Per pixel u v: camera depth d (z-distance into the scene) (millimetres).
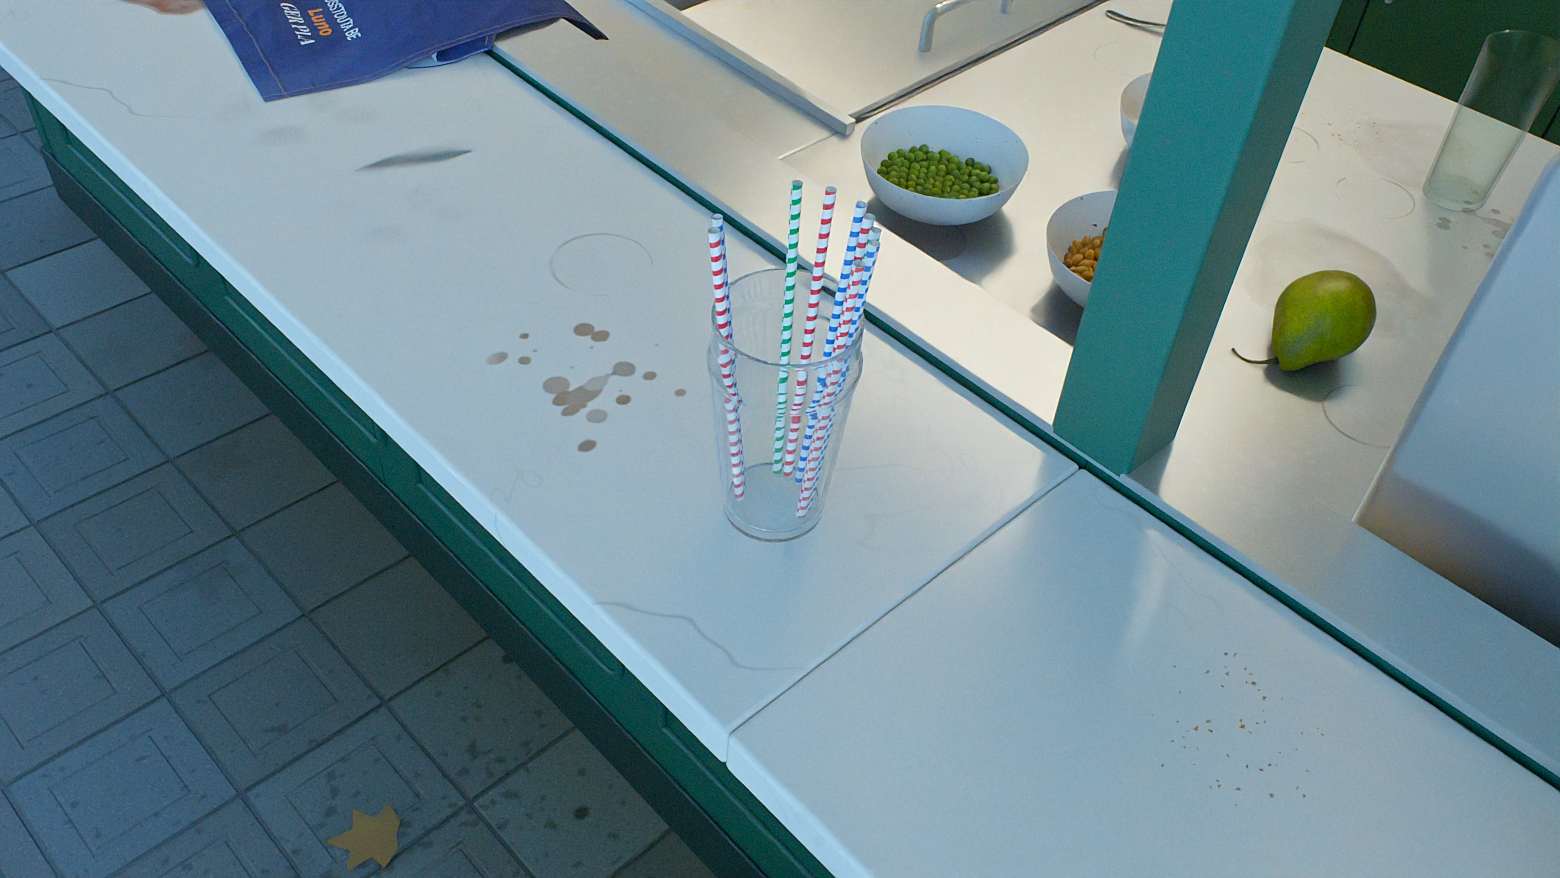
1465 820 705
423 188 1041
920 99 1275
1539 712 739
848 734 715
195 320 2310
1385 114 1295
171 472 2130
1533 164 1245
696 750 1579
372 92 1131
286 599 1969
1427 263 1131
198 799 1742
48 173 2656
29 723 1809
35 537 2026
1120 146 1235
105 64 1132
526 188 1050
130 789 1748
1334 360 1036
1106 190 1183
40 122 2464
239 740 1804
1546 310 720
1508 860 691
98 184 2374
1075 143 1235
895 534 817
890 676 743
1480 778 723
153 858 1685
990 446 876
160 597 1963
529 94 1145
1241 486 846
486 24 1183
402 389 882
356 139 1081
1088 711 735
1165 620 783
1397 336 1061
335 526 2071
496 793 1767
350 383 898
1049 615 780
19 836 1700
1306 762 722
